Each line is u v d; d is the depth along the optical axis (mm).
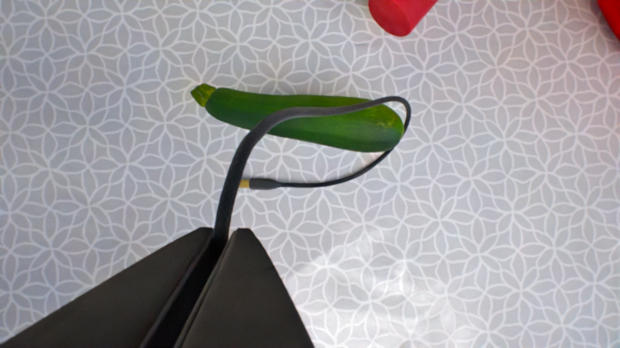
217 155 373
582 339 369
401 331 365
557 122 386
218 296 82
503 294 371
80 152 369
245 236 111
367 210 373
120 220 365
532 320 369
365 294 367
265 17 385
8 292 357
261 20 385
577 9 396
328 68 383
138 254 363
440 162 379
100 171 368
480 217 376
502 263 373
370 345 362
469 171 379
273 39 383
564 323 370
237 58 380
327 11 387
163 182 369
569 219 379
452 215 375
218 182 371
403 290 368
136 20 381
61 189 365
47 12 378
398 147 379
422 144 380
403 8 336
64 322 74
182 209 367
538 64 390
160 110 374
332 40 385
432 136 381
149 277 89
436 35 389
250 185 358
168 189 369
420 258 371
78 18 379
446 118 383
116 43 378
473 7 393
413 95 383
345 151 377
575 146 384
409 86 384
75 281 359
